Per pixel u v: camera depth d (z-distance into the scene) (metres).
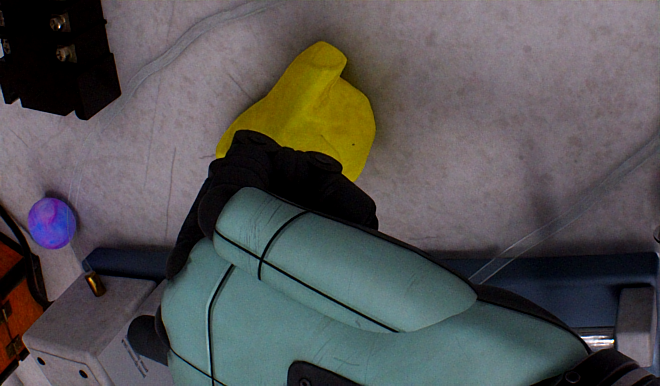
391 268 0.155
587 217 0.332
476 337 0.146
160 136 0.394
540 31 0.300
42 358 0.366
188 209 0.412
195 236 0.180
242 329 0.158
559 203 0.333
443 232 0.361
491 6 0.302
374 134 0.326
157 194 0.416
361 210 0.200
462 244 0.360
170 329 0.172
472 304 0.154
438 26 0.314
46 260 0.498
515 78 0.313
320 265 0.155
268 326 0.157
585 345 0.152
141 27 0.365
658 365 0.324
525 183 0.334
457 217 0.354
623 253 0.324
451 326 0.148
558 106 0.312
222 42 0.352
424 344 0.147
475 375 0.142
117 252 0.436
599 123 0.310
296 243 0.158
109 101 0.379
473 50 0.313
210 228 0.165
